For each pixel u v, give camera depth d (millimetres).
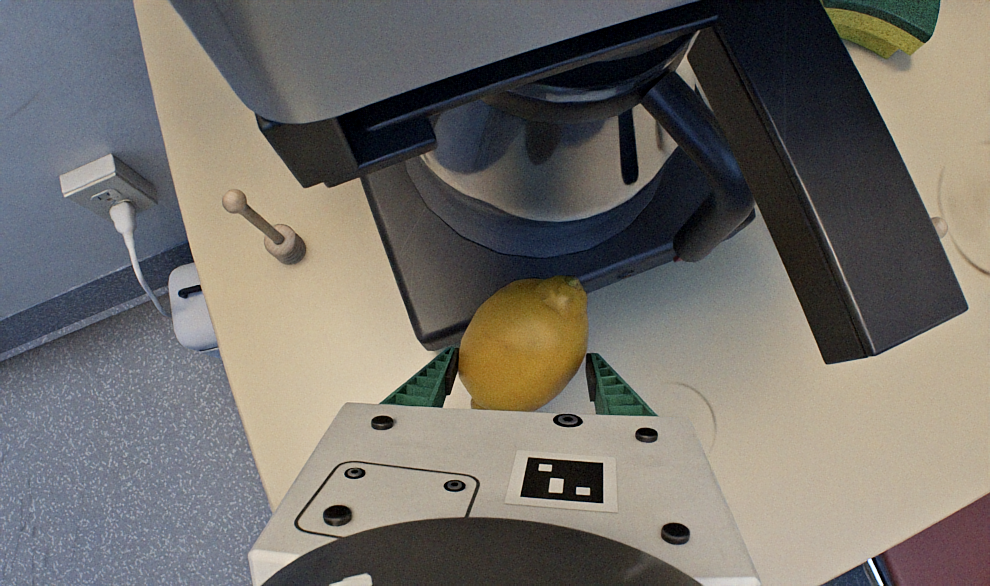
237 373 417
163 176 824
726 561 127
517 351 261
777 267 435
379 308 426
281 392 416
